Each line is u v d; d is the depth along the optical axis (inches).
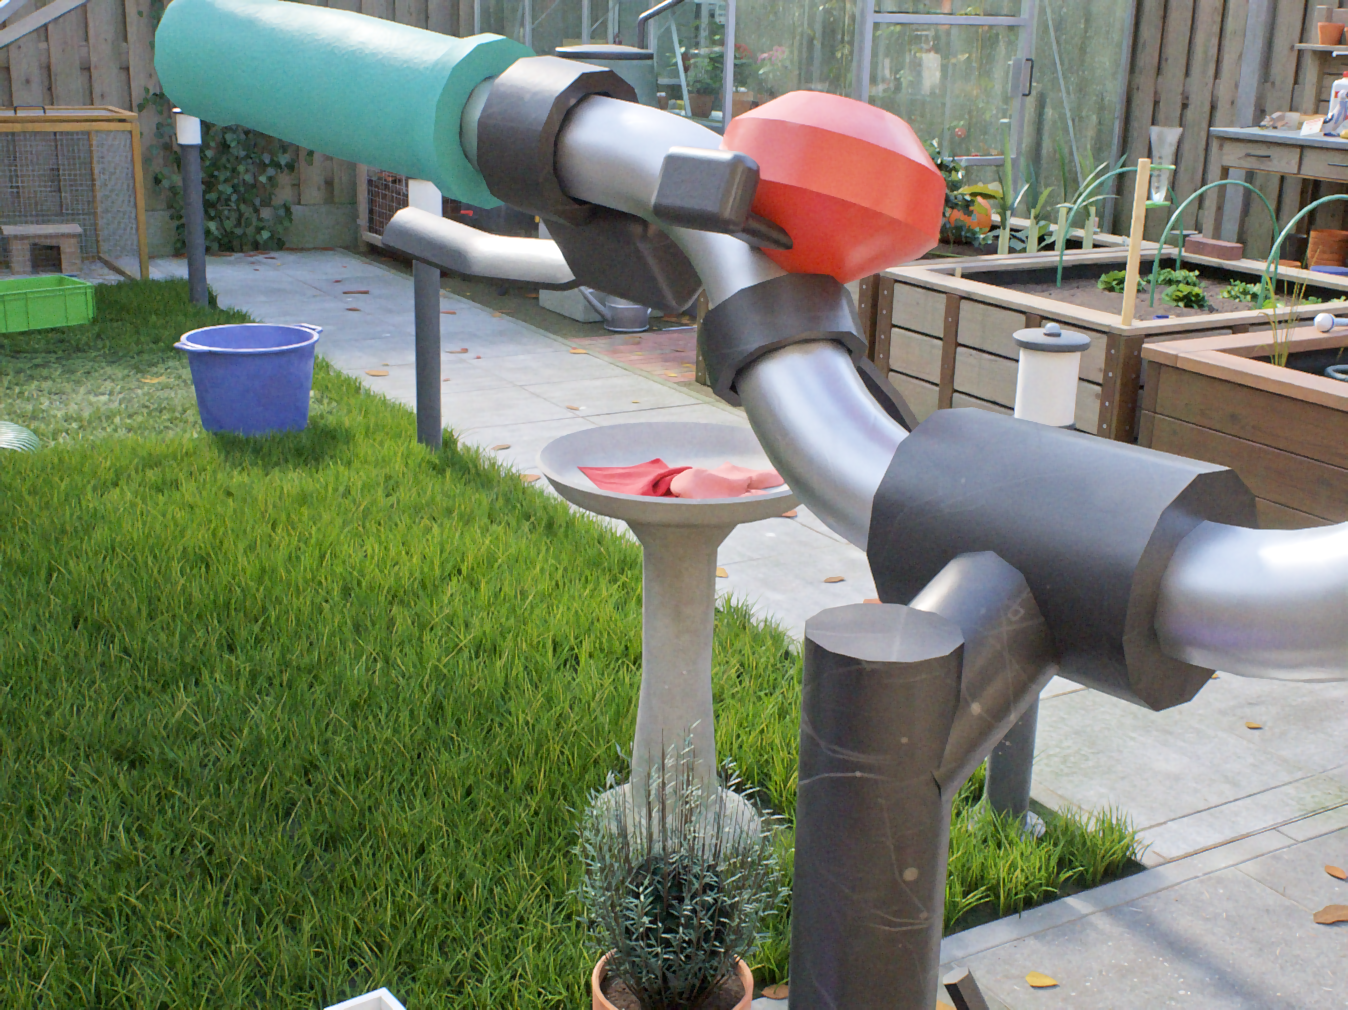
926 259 225.84
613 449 105.87
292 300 291.86
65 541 154.92
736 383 11.85
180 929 94.13
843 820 9.06
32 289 268.07
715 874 77.76
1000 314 180.08
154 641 132.55
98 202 324.24
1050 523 9.44
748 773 114.57
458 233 16.63
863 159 11.07
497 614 139.33
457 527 163.16
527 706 123.36
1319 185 287.82
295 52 14.60
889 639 9.01
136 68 325.60
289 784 110.97
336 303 290.27
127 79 326.48
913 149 11.35
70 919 92.82
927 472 10.13
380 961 91.16
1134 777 118.25
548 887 100.88
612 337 268.35
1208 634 9.04
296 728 116.74
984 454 9.99
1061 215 220.84
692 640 101.19
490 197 14.15
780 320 11.39
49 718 116.20
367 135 14.18
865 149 11.08
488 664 127.28
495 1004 88.63
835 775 9.02
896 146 11.20
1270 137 262.08
